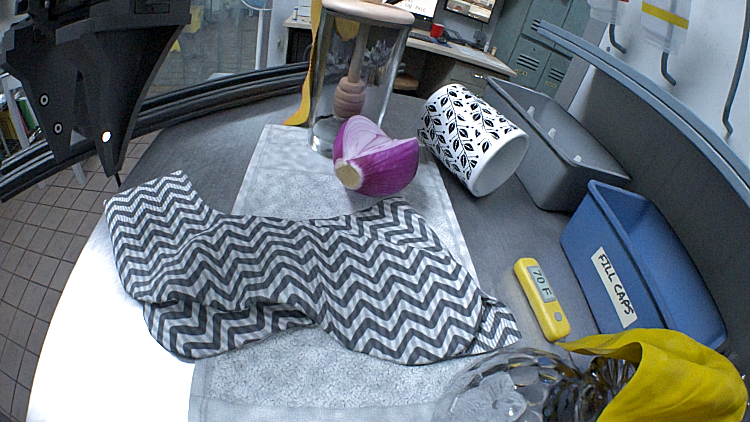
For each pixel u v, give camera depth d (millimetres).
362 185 217
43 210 1032
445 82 1769
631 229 291
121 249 169
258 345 154
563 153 272
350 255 205
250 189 243
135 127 255
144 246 176
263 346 155
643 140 318
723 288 174
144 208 198
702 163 219
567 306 226
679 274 213
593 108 417
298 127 325
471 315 177
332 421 133
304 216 234
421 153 339
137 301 154
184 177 232
